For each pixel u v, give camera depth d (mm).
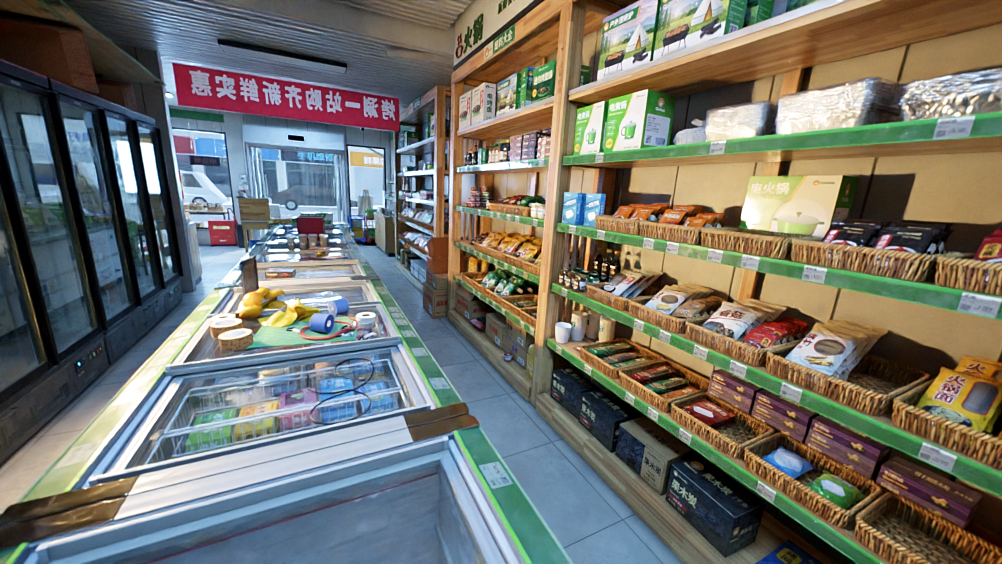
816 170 1464
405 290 5395
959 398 983
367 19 3345
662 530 1637
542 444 2237
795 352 1269
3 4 2152
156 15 3201
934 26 1071
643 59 1657
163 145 4359
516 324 2971
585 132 2035
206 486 802
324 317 1634
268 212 6335
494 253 3319
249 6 2962
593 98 2055
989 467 847
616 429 1981
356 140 8978
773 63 1413
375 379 1671
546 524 1697
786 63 1406
